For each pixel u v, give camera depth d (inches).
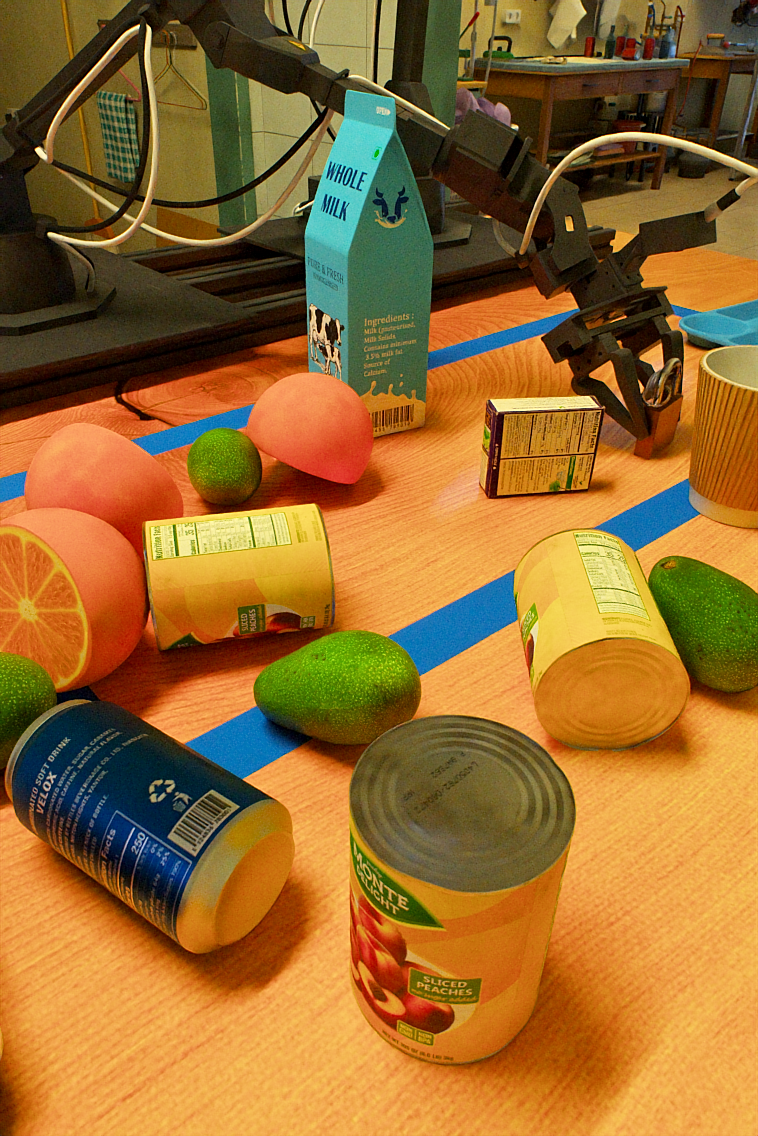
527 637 17.59
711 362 24.64
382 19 87.41
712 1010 12.77
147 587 18.01
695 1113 11.58
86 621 16.47
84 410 31.03
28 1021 12.46
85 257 34.71
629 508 25.60
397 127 27.72
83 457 19.94
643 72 217.63
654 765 16.88
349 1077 11.88
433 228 46.14
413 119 27.58
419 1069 11.98
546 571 18.09
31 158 32.39
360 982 12.28
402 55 43.05
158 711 17.91
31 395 31.33
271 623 18.83
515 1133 11.33
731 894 14.45
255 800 12.94
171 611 17.94
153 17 27.05
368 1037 12.34
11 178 33.43
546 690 16.34
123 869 12.59
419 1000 11.27
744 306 40.97
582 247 27.60
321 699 15.95
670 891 14.47
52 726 14.01
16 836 15.19
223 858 12.18
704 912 14.15
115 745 13.64
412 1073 11.94
